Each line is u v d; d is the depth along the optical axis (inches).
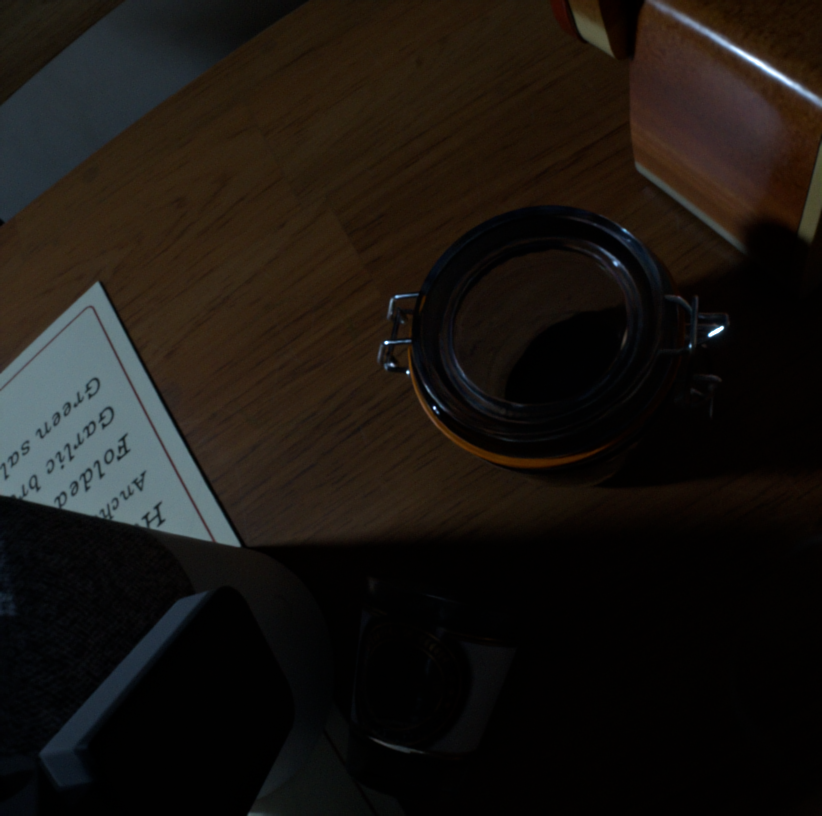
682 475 10.08
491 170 12.81
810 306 10.24
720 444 10.05
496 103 13.29
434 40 14.36
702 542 9.70
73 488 13.44
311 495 11.83
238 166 14.89
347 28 15.32
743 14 8.02
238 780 3.47
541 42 13.47
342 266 13.14
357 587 11.07
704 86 8.77
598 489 10.41
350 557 11.27
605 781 9.07
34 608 6.88
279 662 9.60
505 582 10.39
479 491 10.96
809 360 10.00
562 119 12.71
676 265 11.13
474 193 12.76
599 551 10.11
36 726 6.54
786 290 10.43
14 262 16.40
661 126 10.09
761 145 8.59
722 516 9.72
